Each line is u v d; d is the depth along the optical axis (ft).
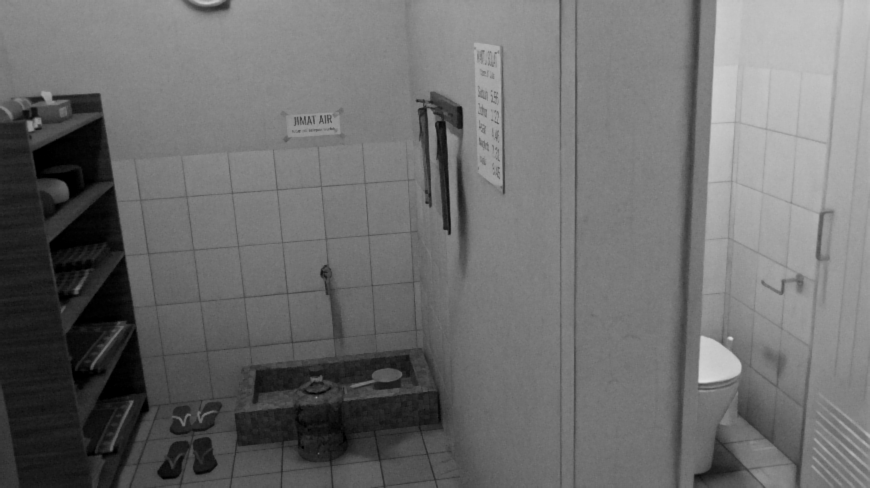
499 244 7.111
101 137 11.567
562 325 5.434
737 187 11.353
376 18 11.901
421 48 10.715
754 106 10.744
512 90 6.210
